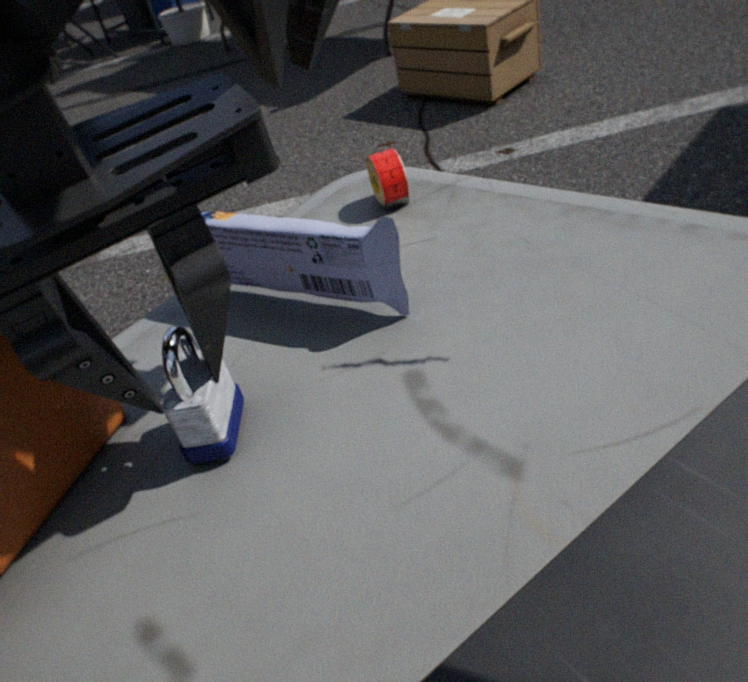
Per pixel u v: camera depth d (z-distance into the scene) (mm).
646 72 2432
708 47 2490
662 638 167
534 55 2543
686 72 2358
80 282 2089
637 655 165
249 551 270
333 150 2478
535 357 322
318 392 336
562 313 343
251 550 270
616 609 175
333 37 3699
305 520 276
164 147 229
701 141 1960
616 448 271
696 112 2108
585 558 187
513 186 456
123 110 254
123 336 413
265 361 364
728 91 2175
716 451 205
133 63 4208
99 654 248
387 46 3192
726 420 214
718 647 163
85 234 228
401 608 238
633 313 332
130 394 280
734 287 331
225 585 260
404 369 335
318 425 317
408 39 2544
